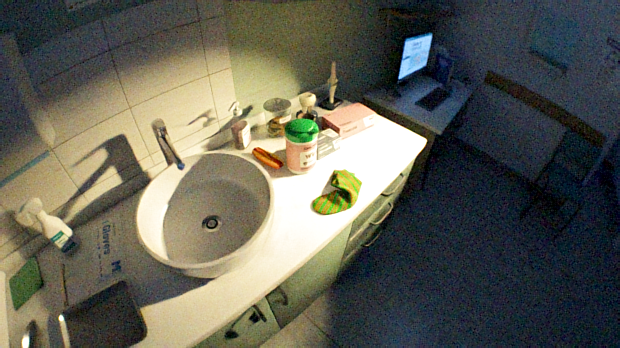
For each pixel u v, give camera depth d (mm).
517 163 1918
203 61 786
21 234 479
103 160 670
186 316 494
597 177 1868
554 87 1364
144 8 554
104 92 586
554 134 1504
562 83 1288
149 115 734
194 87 811
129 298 504
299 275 754
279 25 935
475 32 1744
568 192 1226
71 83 495
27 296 393
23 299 378
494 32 1605
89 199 674
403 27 1643
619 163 1562
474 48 1826
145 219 600
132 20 547
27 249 500
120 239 644
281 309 840
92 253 589
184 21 664
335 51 1255
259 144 1018
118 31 533
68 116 525
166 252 591
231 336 646
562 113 1367
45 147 432
